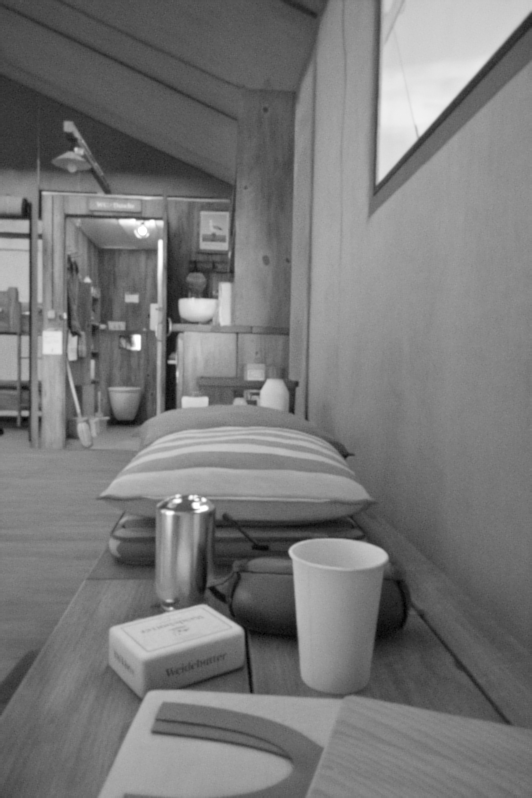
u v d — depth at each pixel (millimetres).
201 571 657
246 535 665
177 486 792
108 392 6782
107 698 493
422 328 1080
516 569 729
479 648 597
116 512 2979
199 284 4973
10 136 4900
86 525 2731
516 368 753
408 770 185
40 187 4954
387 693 511
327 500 786
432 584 773
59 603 1843
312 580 501
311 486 795
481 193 843
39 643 1579
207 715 432
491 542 795
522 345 743
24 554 2301
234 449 841
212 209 5078
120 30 3195
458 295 910
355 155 1721
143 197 5046
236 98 3410
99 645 585
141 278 7293
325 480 797
